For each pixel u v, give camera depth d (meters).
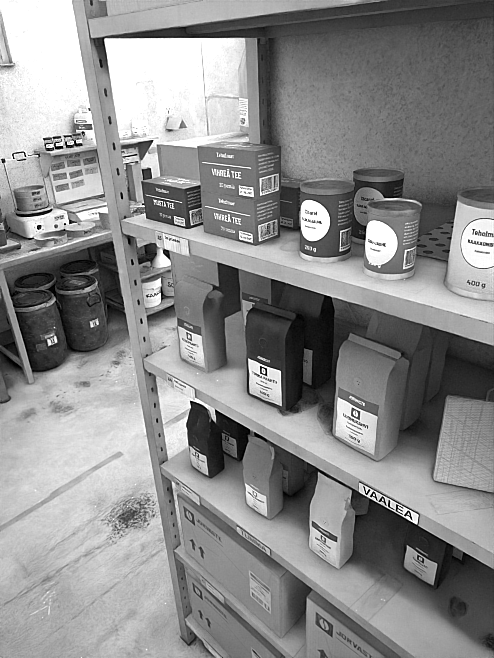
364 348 0.849
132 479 2.547
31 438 2.871
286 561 1.124
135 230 1.058
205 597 1.586
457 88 0.989
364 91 1.122
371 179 0.815
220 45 4.526
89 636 1.847
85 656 1.784
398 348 0.899
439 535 0.777
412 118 1.071
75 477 2.578
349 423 0.899
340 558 1.079
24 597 1.996
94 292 3.604
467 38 0.946
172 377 1.168
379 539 1.161
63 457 2.716
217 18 0.711
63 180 3.830
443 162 1.059
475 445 0.782
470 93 0.976
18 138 3.519
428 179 1.095
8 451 2.780
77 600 1.975
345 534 1.056
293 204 0.941
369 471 0.872
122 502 2.414
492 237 0.615
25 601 1.981
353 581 1.070
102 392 3.252
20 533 2.277
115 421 2.976
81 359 3.639
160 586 2.013
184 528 1.506
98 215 3.717
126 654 1.784
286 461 1.240
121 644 1.816
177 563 1.609
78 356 3.680
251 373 1.046
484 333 0.607
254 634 1.434
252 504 1.239
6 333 3.865
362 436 0.890
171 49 4.181
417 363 0.900
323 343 1.053
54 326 3.426
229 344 1.292
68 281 3.638
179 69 4.292
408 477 0.855
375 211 0.696
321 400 1.061
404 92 1.063
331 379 1.129
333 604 1.055
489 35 0.919
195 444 1.329
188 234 0.968
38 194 3.392
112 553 2.161
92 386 3.319
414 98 1.053
